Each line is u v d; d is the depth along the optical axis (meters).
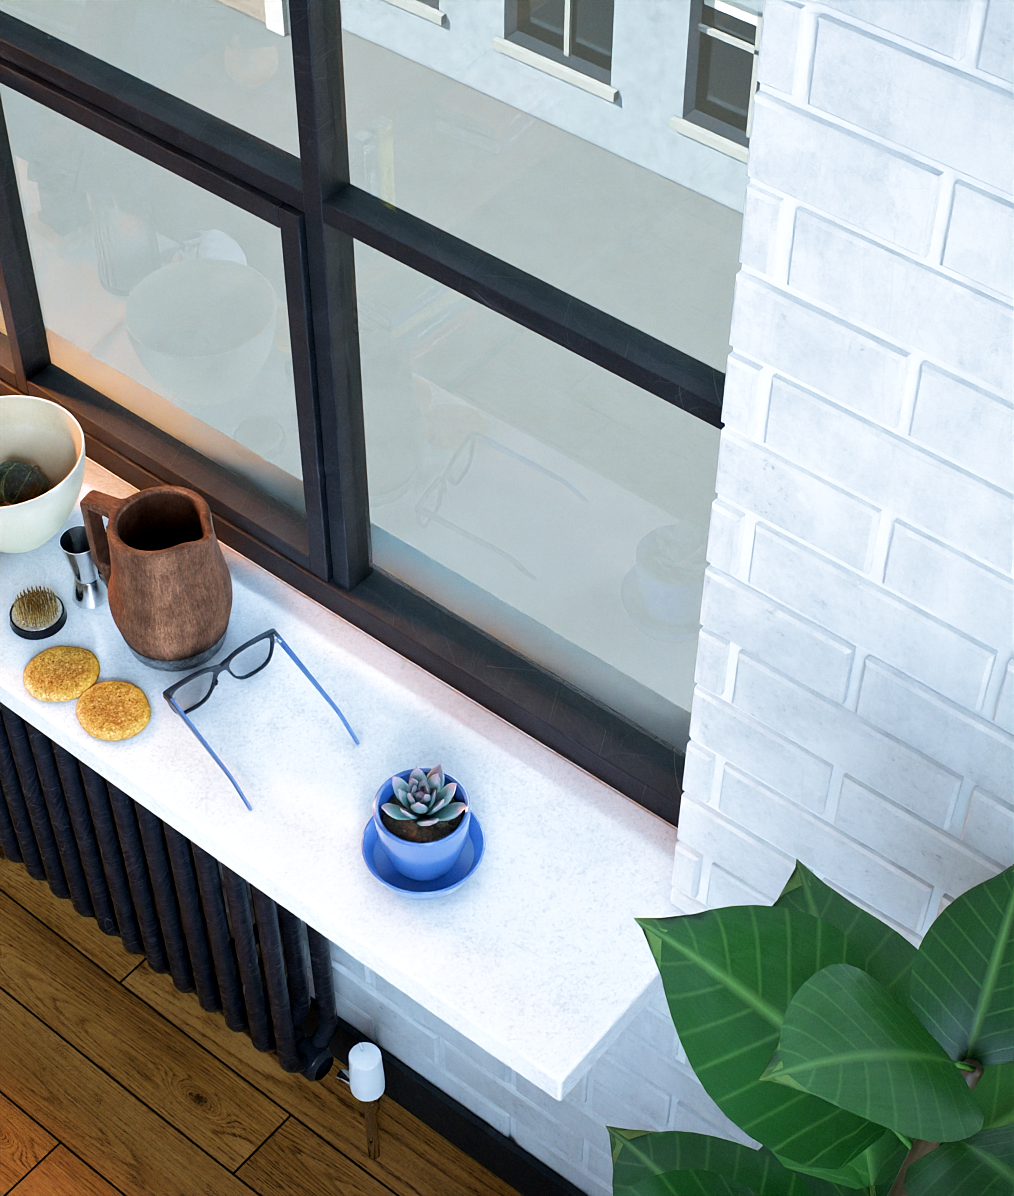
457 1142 2.734
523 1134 2.615
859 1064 1.170
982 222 1.308
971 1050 1.292
